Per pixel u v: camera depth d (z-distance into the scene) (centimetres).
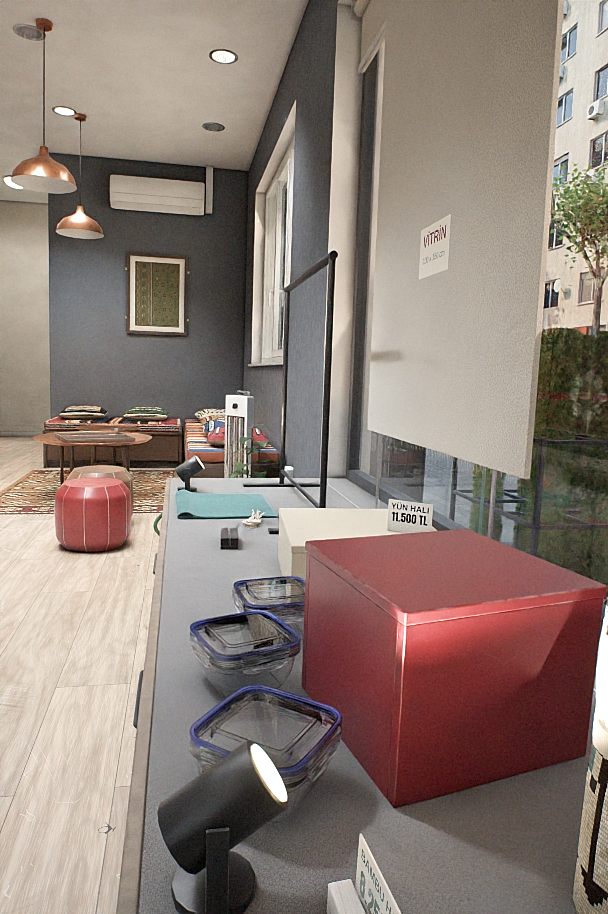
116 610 237.6
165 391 632.4
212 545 173.5
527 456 121.7
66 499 304.1
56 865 113.5
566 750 78.6
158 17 349.5
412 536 98.1
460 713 71.0
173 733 82.6
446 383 158.3
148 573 282.3
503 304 130.4
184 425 619.2
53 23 357.7
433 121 167.1
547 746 77.2
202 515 205.8
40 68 413.8
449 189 157.0
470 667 70.7
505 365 129.5
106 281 606.6
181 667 101.3
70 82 434.1
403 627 66.8
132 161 596.8
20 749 148.2
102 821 125.5
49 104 472.0
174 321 624.0
